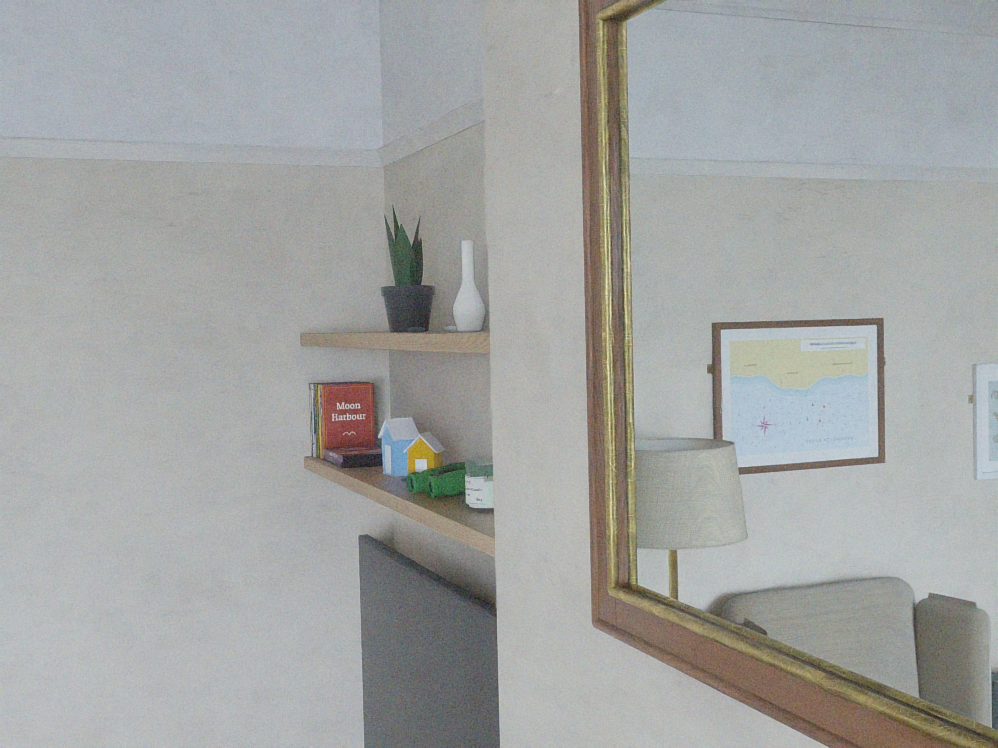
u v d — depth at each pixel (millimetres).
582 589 1302
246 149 3031
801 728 902
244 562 3078
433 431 2882
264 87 3064
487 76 1504
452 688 2353
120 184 2940
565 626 1347
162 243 2981
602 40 1164
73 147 2884
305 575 3138
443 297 2778
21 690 2888
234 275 3048
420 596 2523
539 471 1399
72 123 2895
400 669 2679
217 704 3062
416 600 2550
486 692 2178
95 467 2936
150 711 3001
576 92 1270
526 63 1390
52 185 2882
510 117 1440
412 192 2963
